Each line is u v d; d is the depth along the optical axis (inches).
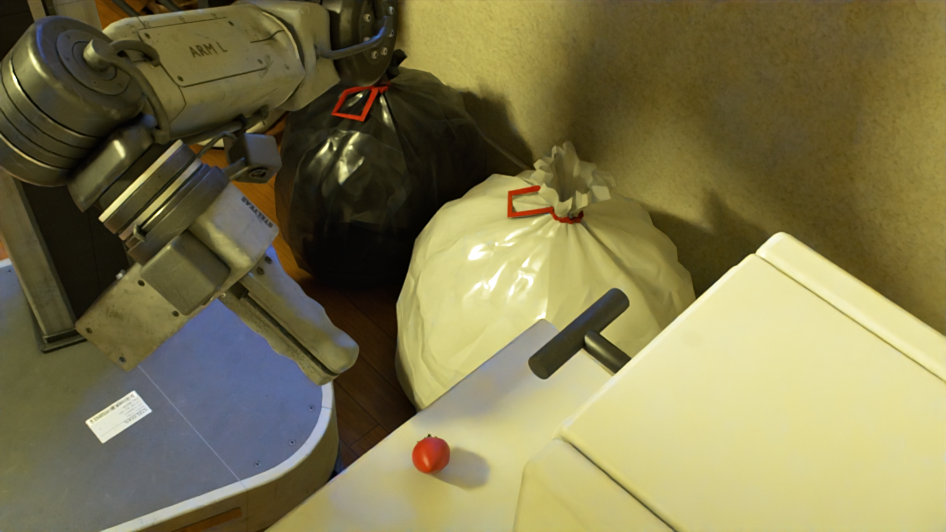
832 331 16.97
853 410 16.06
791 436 15.72
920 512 15.05
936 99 45.09
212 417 49.22
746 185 56.21
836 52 47.55
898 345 16.93
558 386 27.77
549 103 64.95
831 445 15.65
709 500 14.99
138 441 48.25
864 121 48.43
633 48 56.98
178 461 47.73
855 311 17.28
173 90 24.45
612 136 62.20
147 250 22.81
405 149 60.79
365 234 61.51
